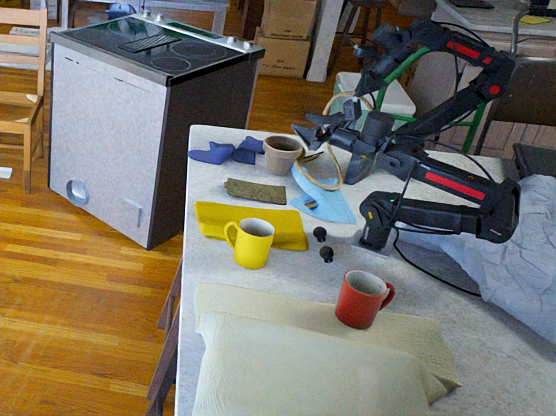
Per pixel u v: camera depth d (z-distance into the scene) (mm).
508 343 1374
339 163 2067
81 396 2357
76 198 3441
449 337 1384
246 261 1558
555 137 3744
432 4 7005
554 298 1402
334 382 1065
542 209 1603
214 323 1180
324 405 1023
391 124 1528
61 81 3205
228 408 1003
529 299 1434
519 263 1514
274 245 1650
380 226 1601
